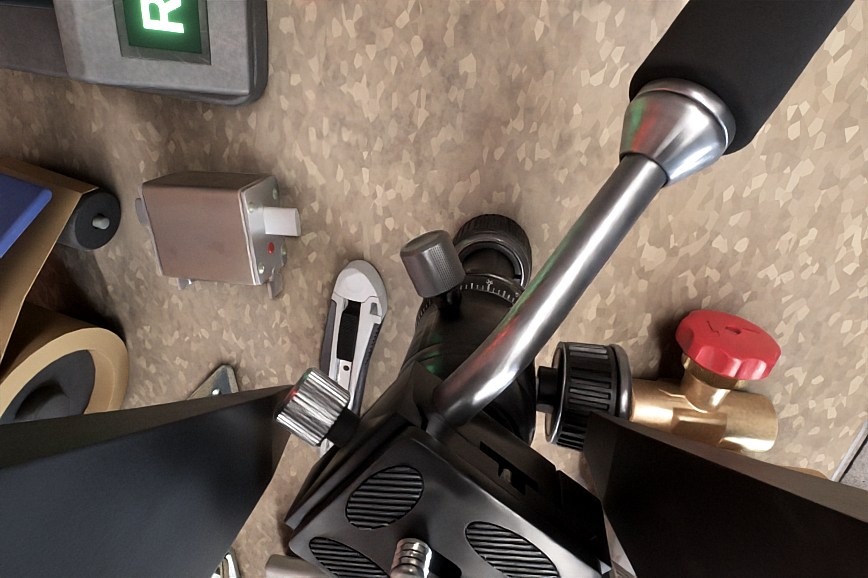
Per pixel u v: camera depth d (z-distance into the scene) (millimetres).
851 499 53
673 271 209
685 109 73
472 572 84
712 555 65
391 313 244
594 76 181
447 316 128
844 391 218
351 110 203
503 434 89
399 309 242
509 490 78
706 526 66
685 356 205
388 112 201
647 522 79
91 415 61
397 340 251
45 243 212
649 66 78
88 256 264
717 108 72
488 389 78
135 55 167
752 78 70
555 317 75
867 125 173
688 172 78
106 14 160
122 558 56
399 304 241
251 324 264
